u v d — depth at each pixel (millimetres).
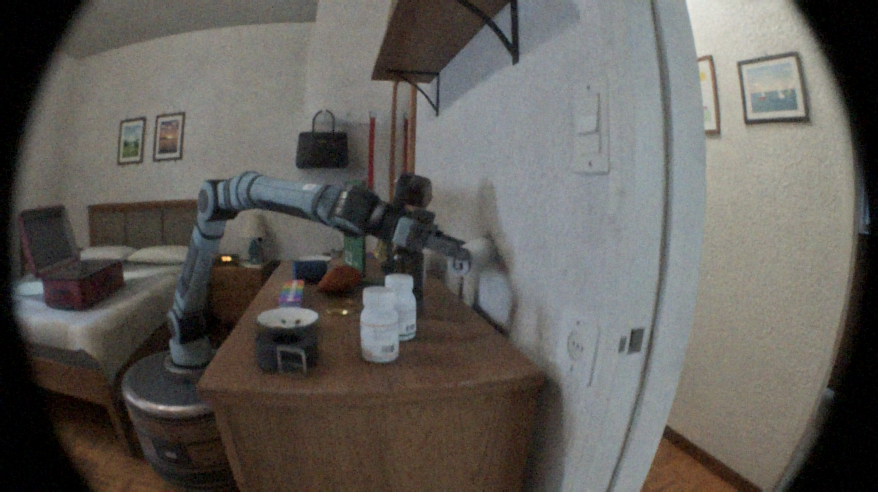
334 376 472
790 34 769
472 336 638
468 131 884
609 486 420
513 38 618
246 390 408
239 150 2879
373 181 2277
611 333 395
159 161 2674
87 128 2396
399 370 503
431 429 486
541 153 560
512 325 665
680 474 1197
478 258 663
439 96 1137
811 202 838
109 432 1178
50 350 973
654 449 433
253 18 2607
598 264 432
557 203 522
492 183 752
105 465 943
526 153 608
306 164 2052
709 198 1369
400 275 630
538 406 559
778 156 977
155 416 936
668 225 370
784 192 966
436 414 485
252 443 429
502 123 695
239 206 906
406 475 488
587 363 430
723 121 1239
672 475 1206
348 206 702
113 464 978
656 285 383
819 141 766
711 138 1323
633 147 357
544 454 525
